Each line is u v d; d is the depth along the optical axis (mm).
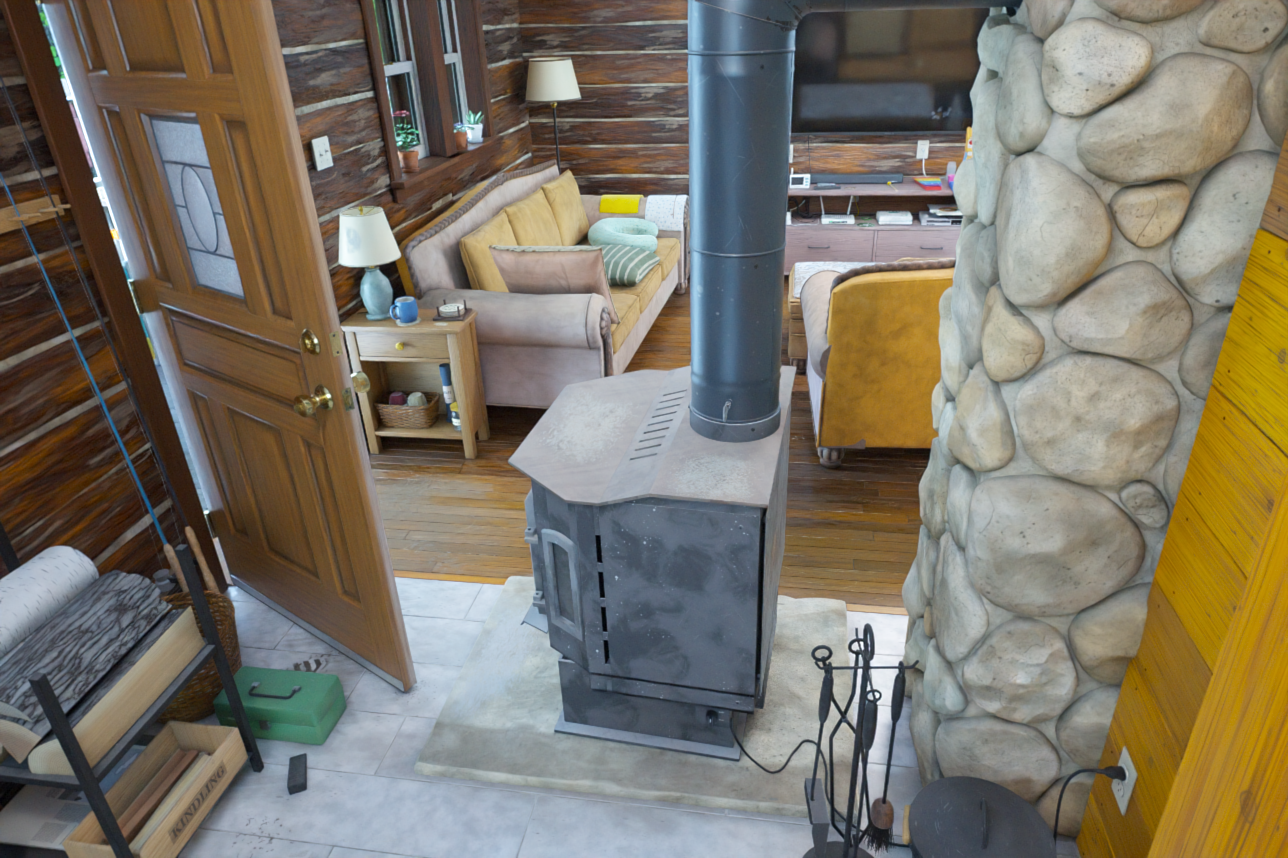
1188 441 1469
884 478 3371
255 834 2011
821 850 1719
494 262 3637
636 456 1897
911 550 2934
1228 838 488
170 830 1857
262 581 2709
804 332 4193
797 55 5276
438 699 2381
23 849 1909
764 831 1971
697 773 2082
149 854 1797
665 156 5893
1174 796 555
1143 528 1573
